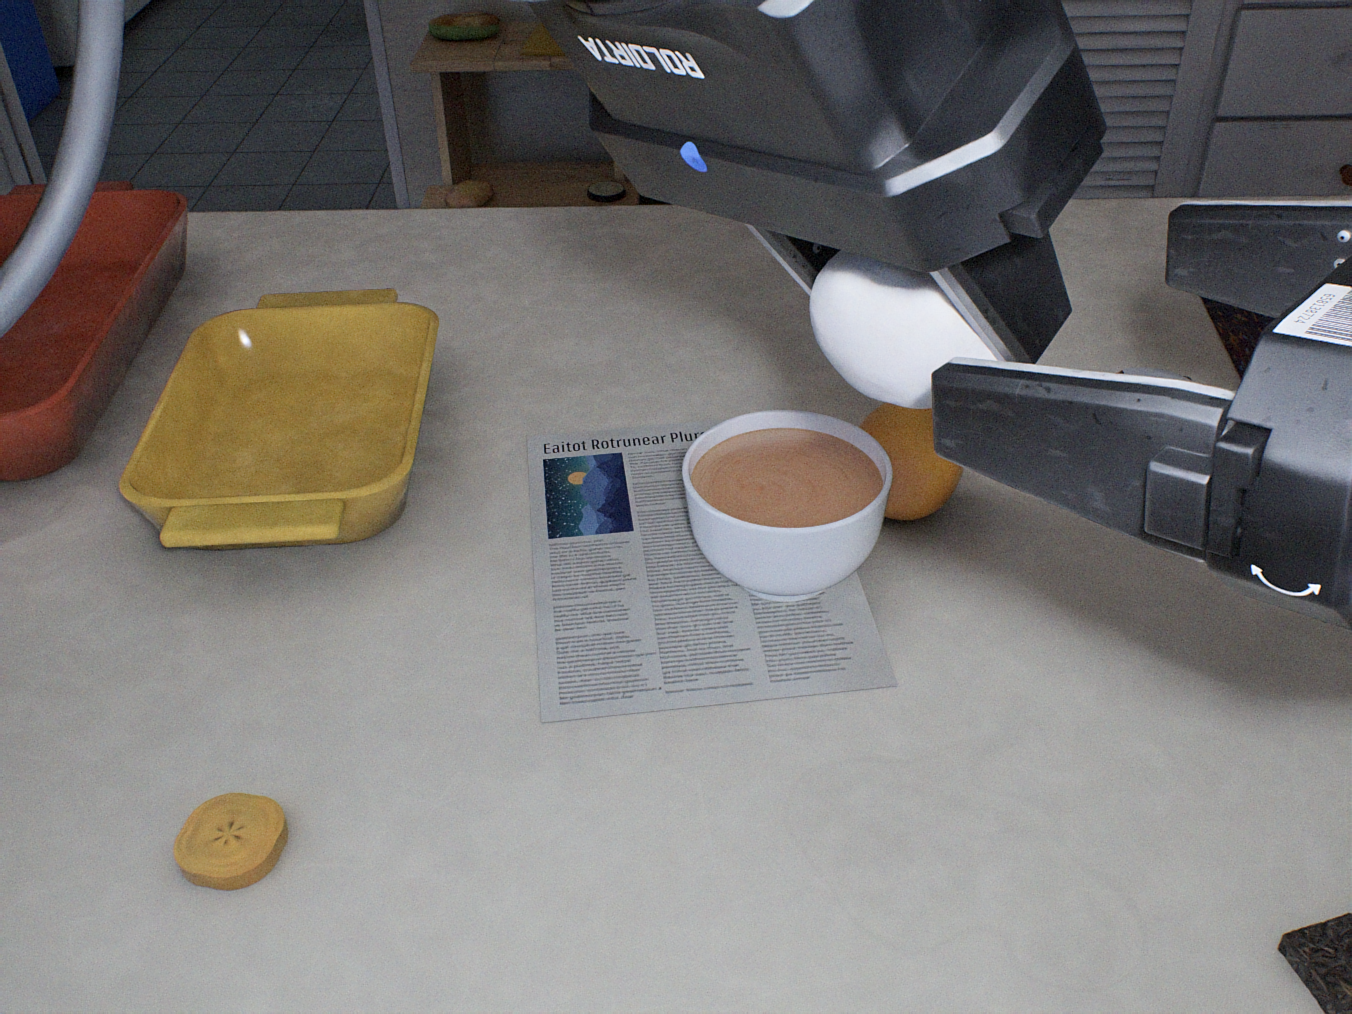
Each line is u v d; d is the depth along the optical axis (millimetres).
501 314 917
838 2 215
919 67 233
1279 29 1970
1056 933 510
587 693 619
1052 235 994
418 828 558
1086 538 703
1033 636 643
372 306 839
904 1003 487
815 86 225
